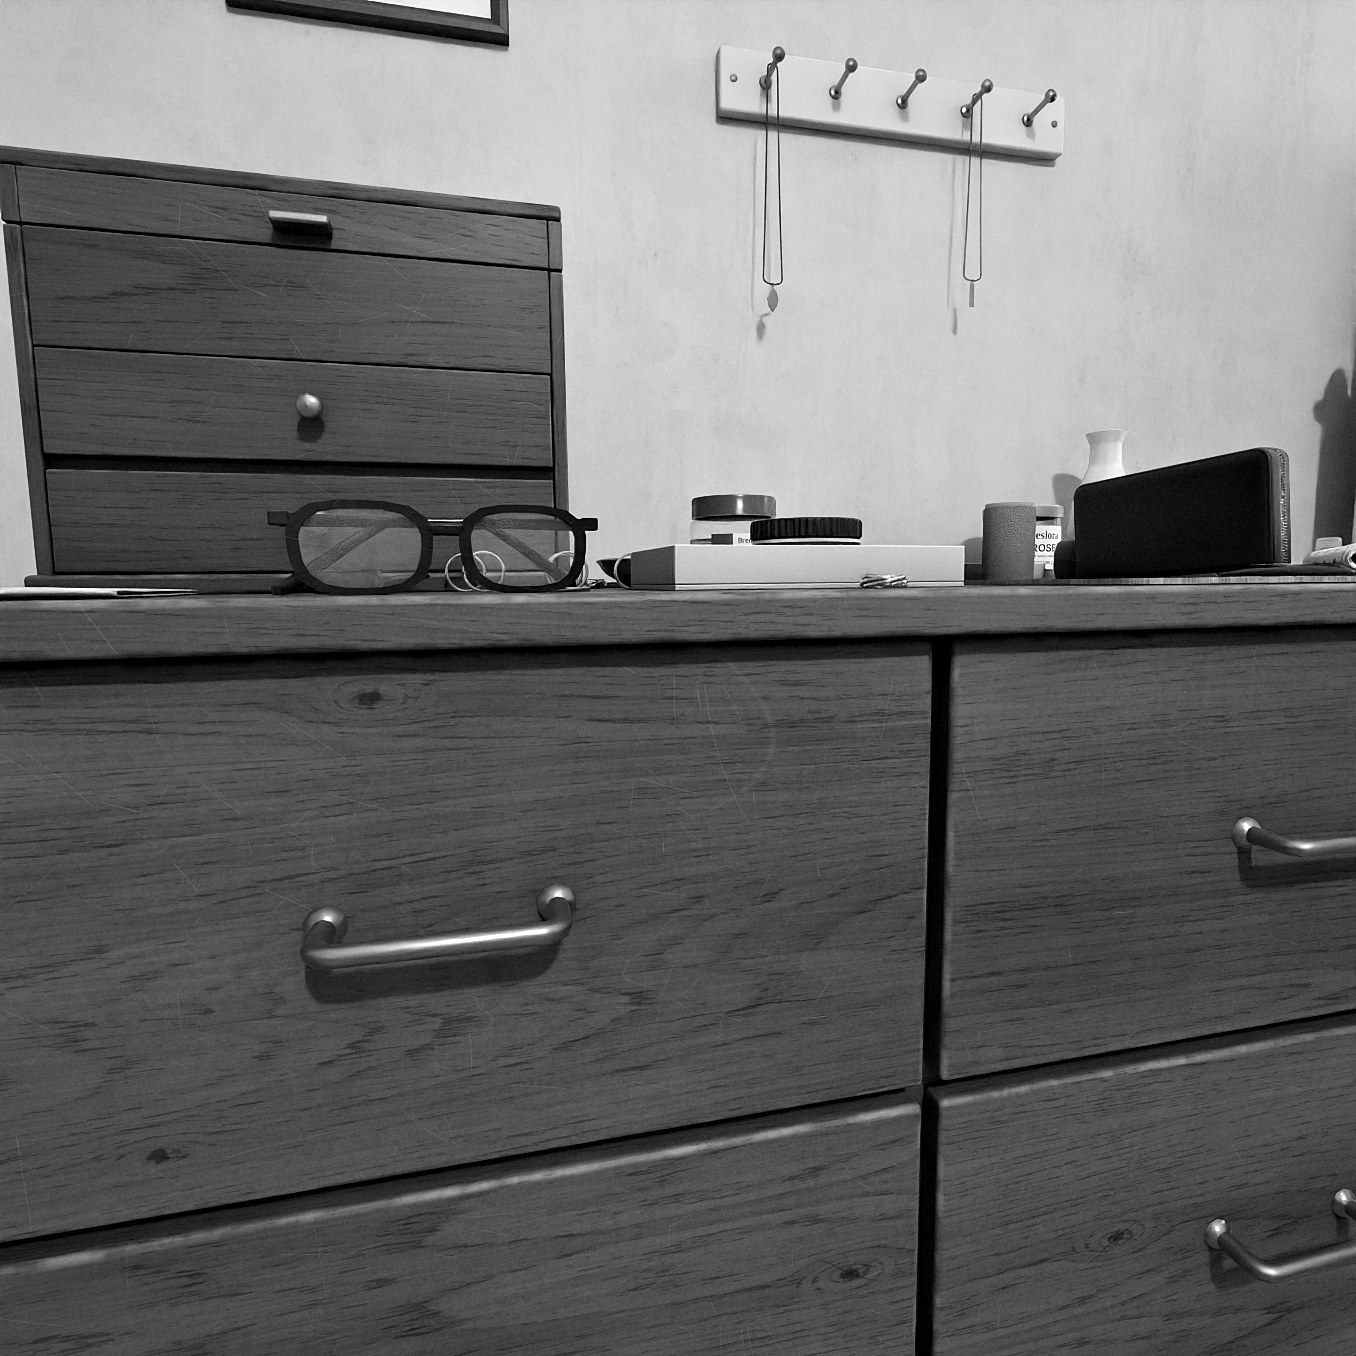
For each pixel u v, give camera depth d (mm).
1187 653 418
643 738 354
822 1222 403
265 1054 331
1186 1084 450
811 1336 409
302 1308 345
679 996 371
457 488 494
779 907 379
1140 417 948
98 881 309
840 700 375
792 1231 399
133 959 315
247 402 459
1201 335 956
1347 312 1003
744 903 374
